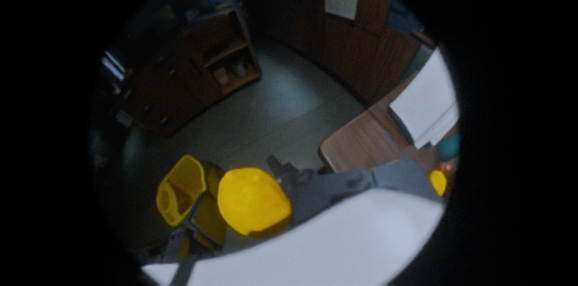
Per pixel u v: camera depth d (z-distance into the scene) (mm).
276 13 1231
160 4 730
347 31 647
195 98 1098
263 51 1780
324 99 1122
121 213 962
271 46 1825
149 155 1343
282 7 1038
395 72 497
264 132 1091
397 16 228
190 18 566
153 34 524
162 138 1407
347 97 1083
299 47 1406
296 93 1217
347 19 551
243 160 1015
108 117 1207
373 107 204
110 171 1721
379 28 393
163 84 772
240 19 693
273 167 67
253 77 1286
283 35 1524
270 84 1350
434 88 82
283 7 1026
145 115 822
